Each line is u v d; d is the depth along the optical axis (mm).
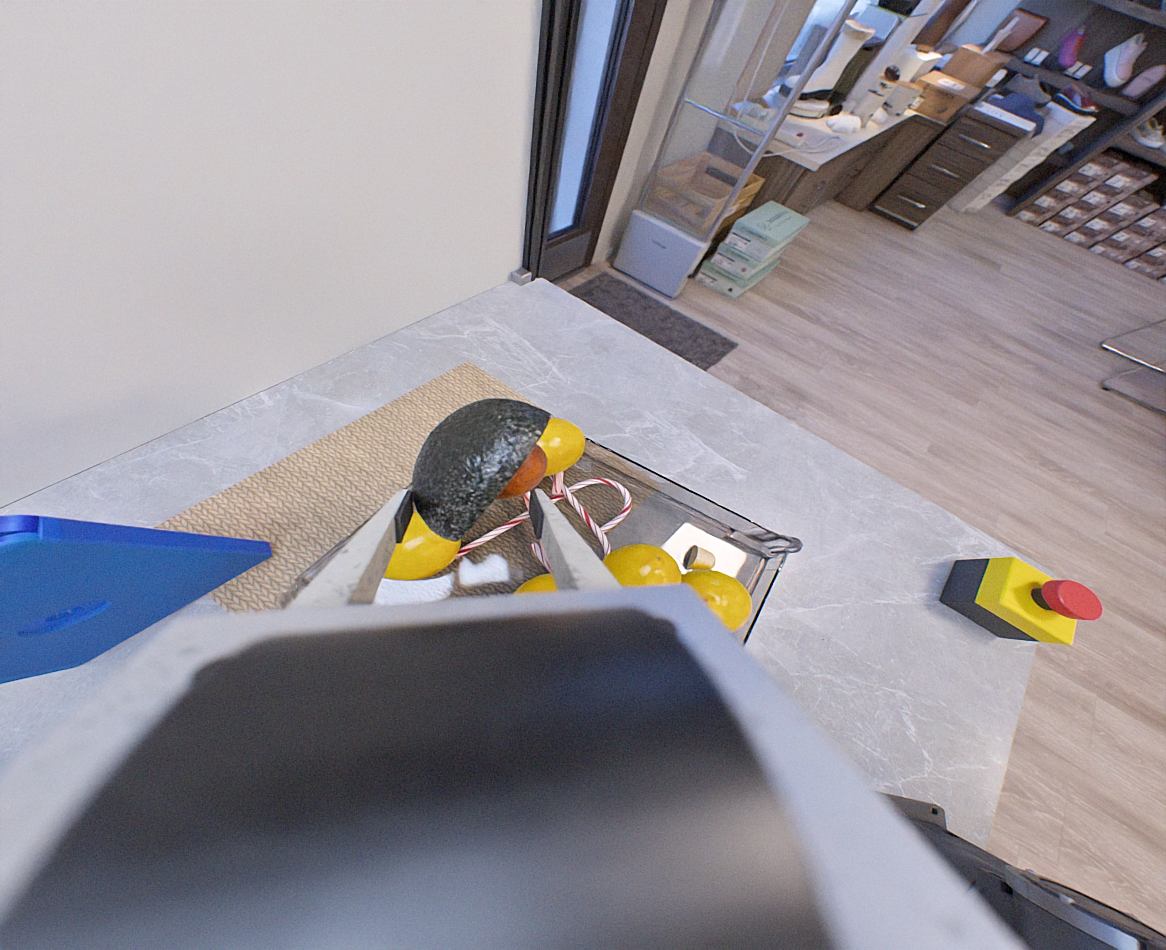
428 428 385
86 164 194
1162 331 2334
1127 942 167
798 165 1532
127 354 274
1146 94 2386
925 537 423
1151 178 2375
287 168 252
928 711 335
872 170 2267
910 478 1444
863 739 316
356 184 289
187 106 202
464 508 158
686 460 421
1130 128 2268
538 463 178
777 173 1590
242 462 344
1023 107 1987
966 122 1950
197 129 211
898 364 1765
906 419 1596
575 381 450
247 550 275
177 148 212
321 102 238
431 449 167
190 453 340
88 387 273
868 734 319
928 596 389
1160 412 1896
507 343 461
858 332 1834
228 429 356
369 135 270
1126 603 1328
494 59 286
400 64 250
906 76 1935
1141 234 2554
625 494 364
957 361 1850
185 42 186
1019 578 355
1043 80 2431
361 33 226
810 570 382
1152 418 1881
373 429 375
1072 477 1588
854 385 1647
